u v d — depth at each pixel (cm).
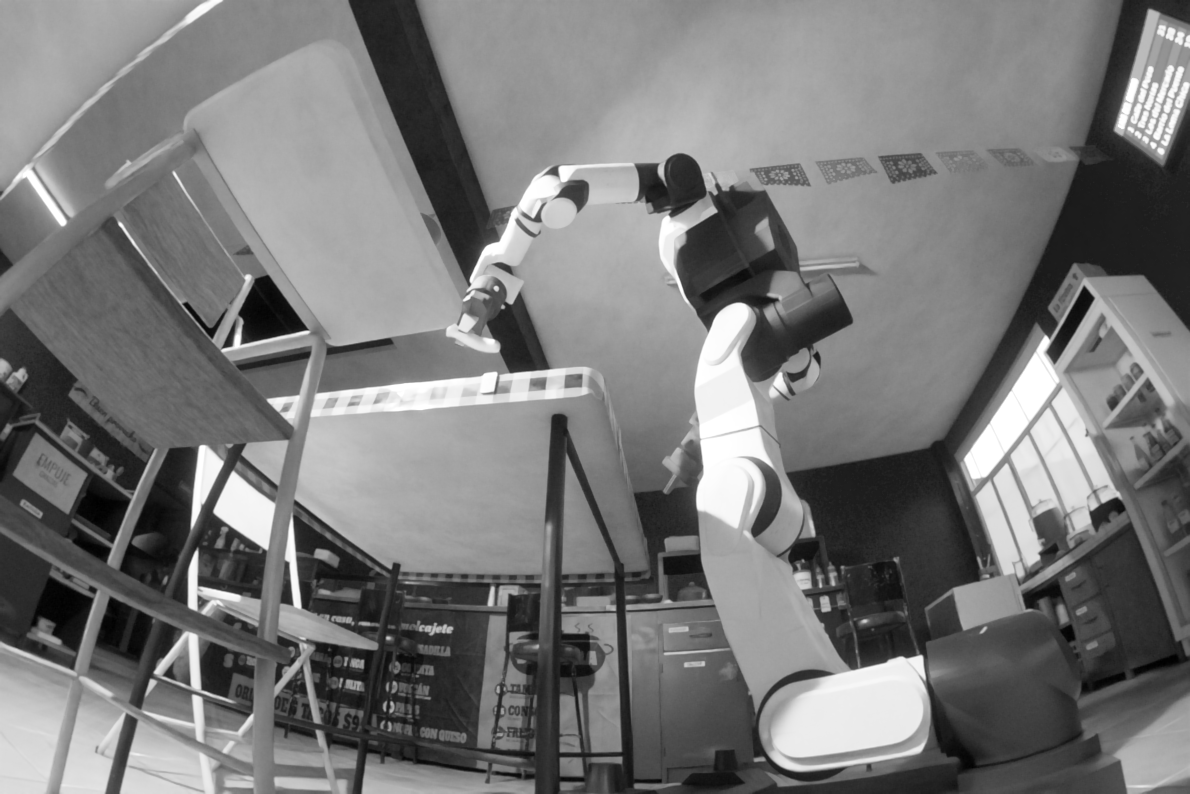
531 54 194.9
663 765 207.8
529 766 41.3
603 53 195.2
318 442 77.9
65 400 308.3
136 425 49.3
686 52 194.0
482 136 226.1
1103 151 182.3
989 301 300.4
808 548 306.7
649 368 362.1
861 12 170.6
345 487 91.0
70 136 179.7
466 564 123.8
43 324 33.8
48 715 51.9
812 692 47.2
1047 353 215.4
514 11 178.8
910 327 324.3
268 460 84.1
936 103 199.2
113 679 150.8
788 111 213.3
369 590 254.7
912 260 278.6
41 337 35.4
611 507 93.8
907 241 267.9
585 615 269.7
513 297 115.4
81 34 23.5
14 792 21.3
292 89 37.2
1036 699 32.7
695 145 230.6
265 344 62.4
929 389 380.1
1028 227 248.8
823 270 289.1
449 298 59.1
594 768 47.7
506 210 244.8
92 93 28.4
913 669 42.2
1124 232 181.7
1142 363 142.9
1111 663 148.7
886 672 43.9
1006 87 183.8
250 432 49.0
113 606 478.0
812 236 270.2
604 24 184.6
